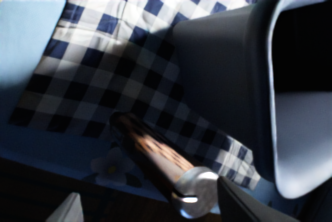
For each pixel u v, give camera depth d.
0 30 0.201
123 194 1.355
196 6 0.268
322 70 0.315
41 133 0.234
